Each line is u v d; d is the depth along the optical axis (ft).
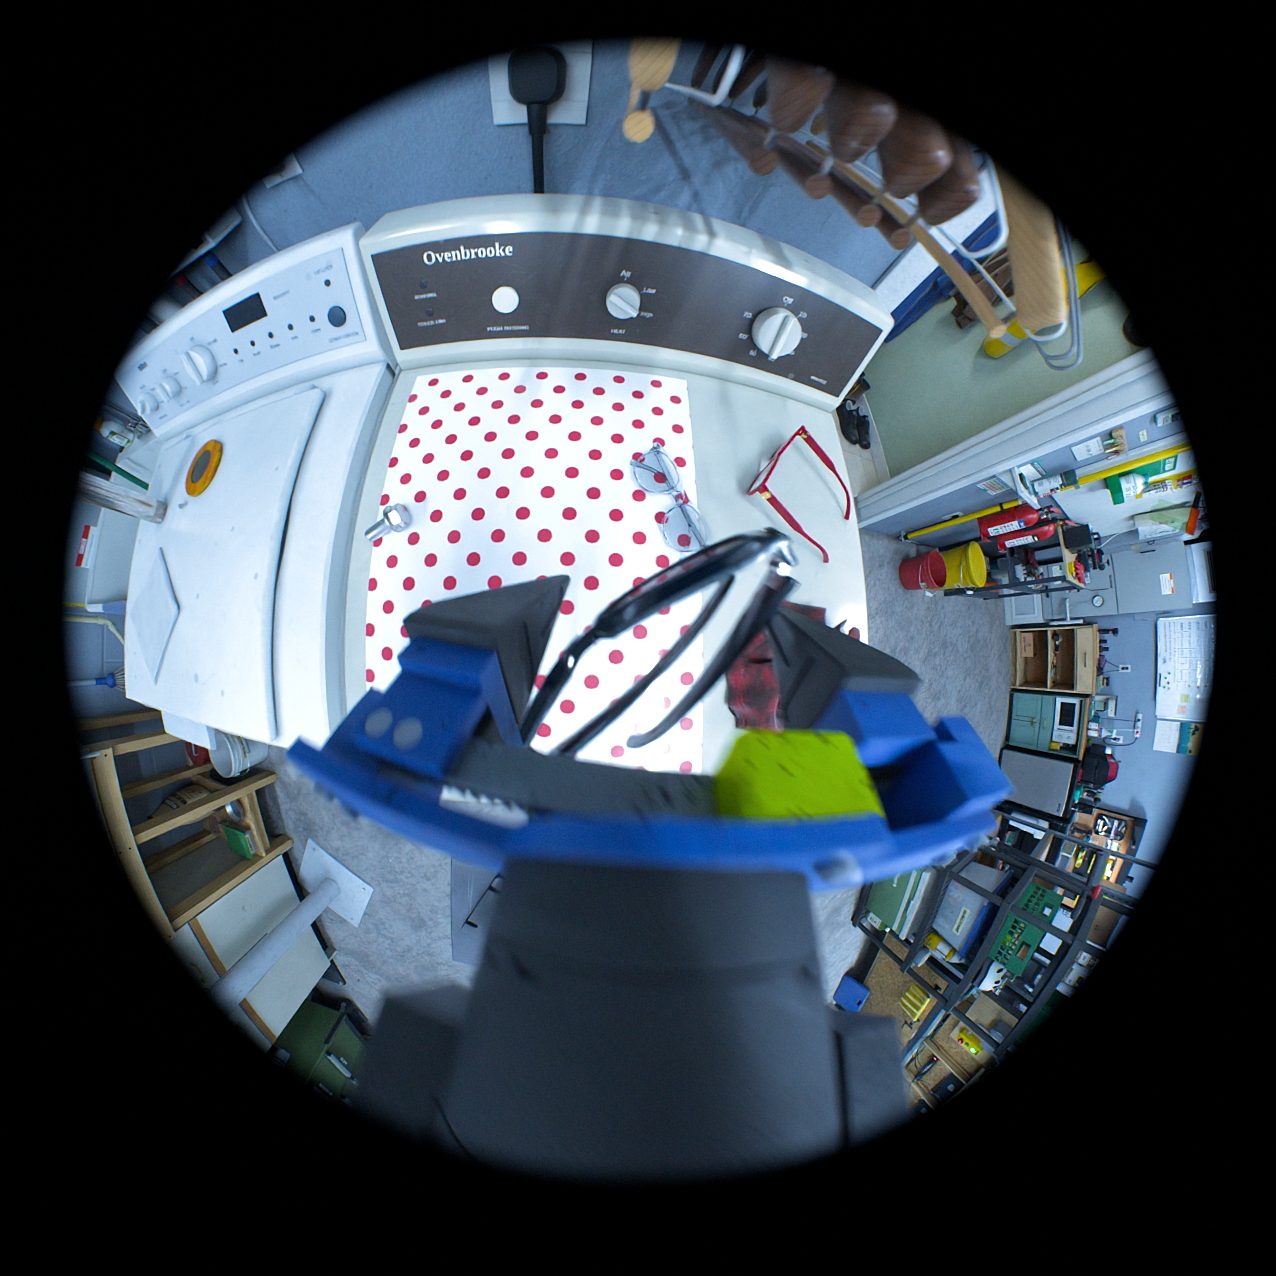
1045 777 4.112
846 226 0.656
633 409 1.077
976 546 4.210
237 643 0.649
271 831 2.576
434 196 0.510
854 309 0.763
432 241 0.489
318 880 2.651
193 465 0.560
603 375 1.068
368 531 0.816
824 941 4.259
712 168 0.530
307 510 0.813
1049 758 4.185
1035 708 5.079
